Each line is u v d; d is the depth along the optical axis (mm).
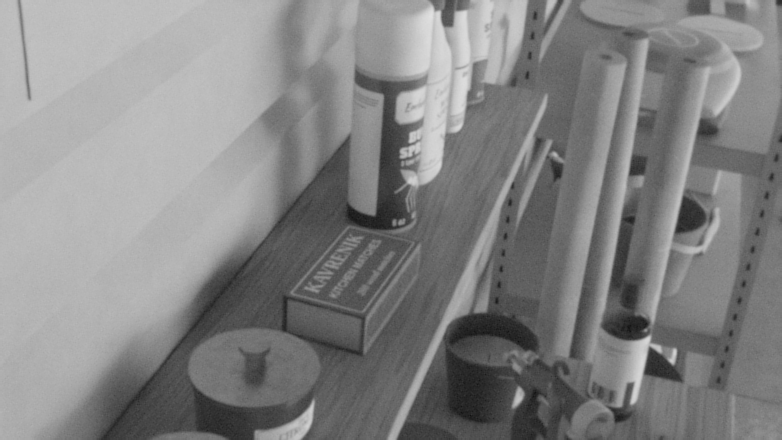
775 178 1988
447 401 1393
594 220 1889
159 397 732
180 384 746
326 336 792
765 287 3446
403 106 887
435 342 819
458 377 1338
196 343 788
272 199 927
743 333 3209
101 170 628
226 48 770
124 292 697
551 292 1836
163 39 701
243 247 881
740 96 2223
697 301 2285
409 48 864
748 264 2077
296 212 968
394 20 850
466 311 2220
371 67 874
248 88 824
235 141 863
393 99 882
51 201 581
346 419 725
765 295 3404
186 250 772
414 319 833
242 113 822
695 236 2210
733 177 2823
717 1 2737
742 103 2190
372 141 902
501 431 1348
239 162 858
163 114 693
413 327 824
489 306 2286
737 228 2580
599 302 1968
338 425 719
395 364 782
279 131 924
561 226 1776
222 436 674
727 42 2489
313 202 986
